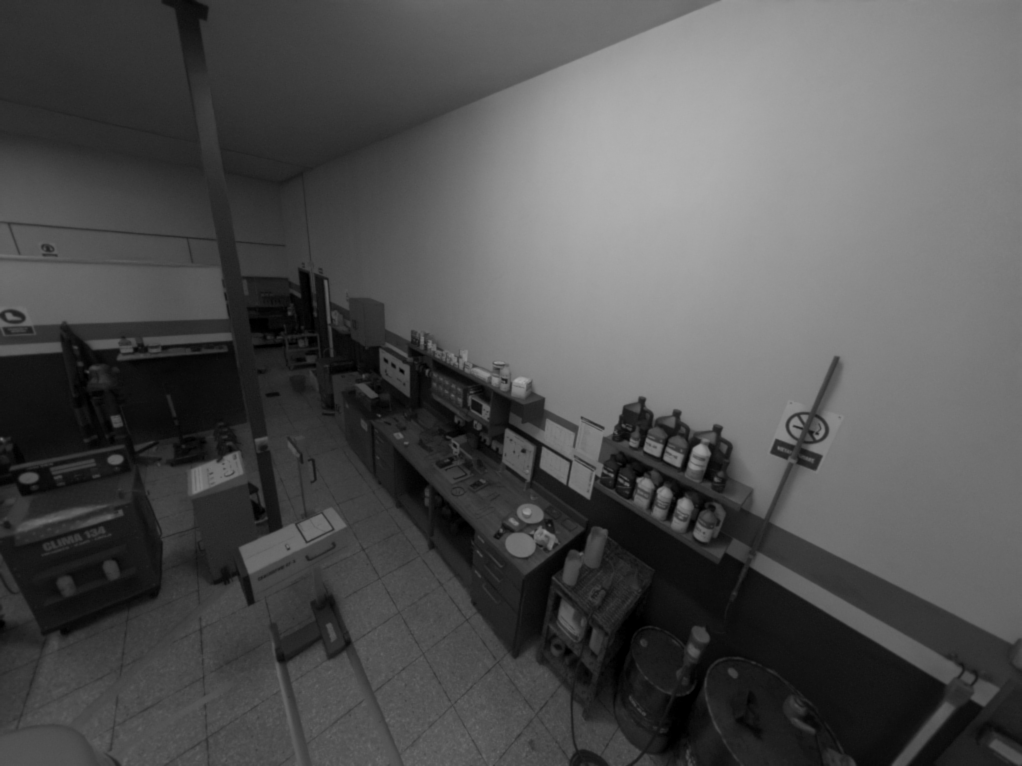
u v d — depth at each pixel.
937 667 1.389
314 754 1.980
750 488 1.771
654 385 2.087
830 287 1.444
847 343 1.433
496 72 2.364
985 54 1.093
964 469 1.258
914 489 1.358
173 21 2.151
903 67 1.215
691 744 1.753
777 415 1.652
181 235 7.530
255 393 2.758
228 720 2.082
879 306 1.349
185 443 4.460
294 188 7.387
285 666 2.368
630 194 2.009
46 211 6.276
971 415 1.226
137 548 2.486
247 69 2.689
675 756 1.901
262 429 2.872
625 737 2.184
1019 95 1.062
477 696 2.314
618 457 2.246
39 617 2.249
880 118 1.272
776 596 1.779
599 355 2.344
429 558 3.312
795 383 1.581
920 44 1.181
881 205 1.304
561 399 2.665
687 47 1.684
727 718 1.629
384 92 2.849
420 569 3.189
